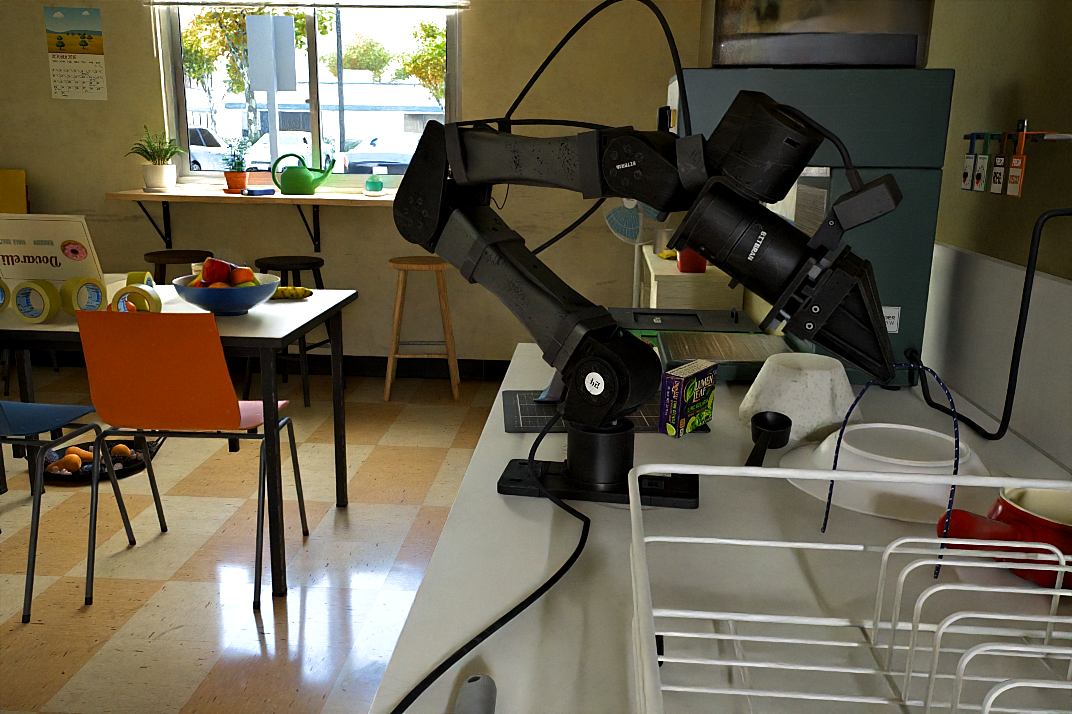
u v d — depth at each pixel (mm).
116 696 2096
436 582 703
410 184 931
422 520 3062
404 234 948
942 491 854
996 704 564
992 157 1225
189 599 2528
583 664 597
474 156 883
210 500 3206
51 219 2519
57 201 4794
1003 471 962
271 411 2425
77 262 2594
